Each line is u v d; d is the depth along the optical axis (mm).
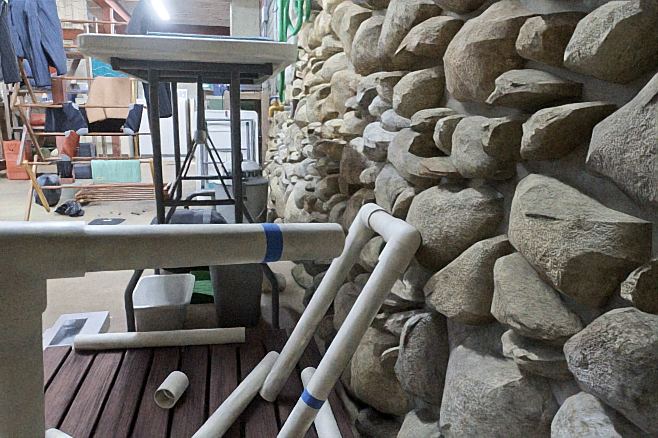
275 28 3050
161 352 1172
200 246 422
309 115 1931
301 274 1857
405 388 796
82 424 888
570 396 472
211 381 1049
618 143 396
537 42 523
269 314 1615
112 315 1575
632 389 379
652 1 392
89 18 2944
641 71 442
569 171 538
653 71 439
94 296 1734
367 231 932
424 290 746
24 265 346
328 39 1675
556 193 505
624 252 431
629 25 406
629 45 419
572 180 523
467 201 689
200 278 1918
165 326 1430
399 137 911
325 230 502
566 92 527
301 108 2141
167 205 1292
